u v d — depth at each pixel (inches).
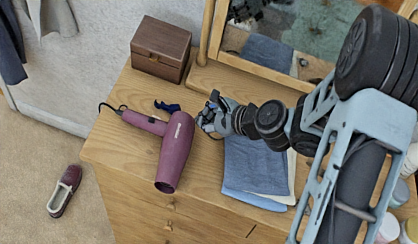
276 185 29.61
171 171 26.87
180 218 36.09
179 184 29.32
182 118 29.51
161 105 32.86
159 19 39.18
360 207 12.40
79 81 53.36
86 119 62.06
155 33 34.35
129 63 36.02
